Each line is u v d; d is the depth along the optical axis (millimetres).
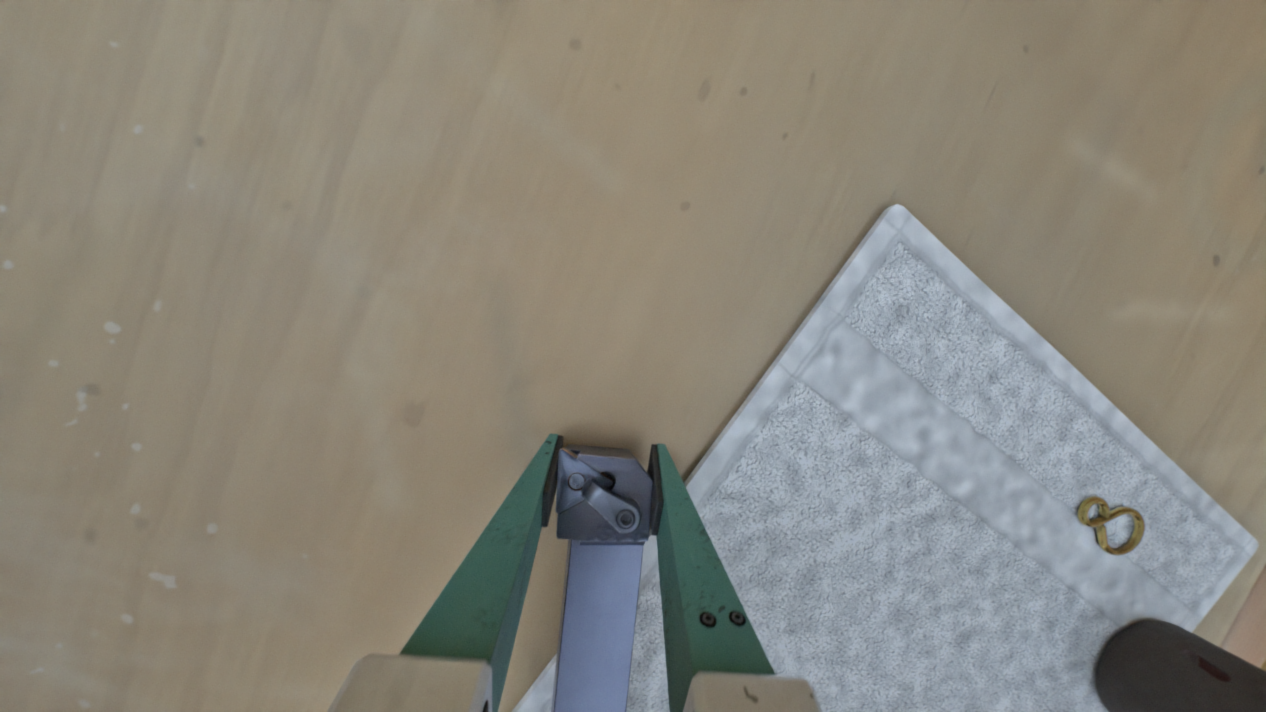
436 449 159
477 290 153
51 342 137
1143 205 187
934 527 190
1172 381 203
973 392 183
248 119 136
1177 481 207
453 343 155
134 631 153
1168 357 201
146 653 154
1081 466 197
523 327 157
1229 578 221
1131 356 198
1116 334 195
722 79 155
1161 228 190
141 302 139
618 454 149
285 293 145
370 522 159
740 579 180
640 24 149
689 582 97
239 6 132
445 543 164
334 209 143
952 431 185
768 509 177
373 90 140
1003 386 185
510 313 156
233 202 139
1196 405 207
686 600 92
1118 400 200
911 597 194
